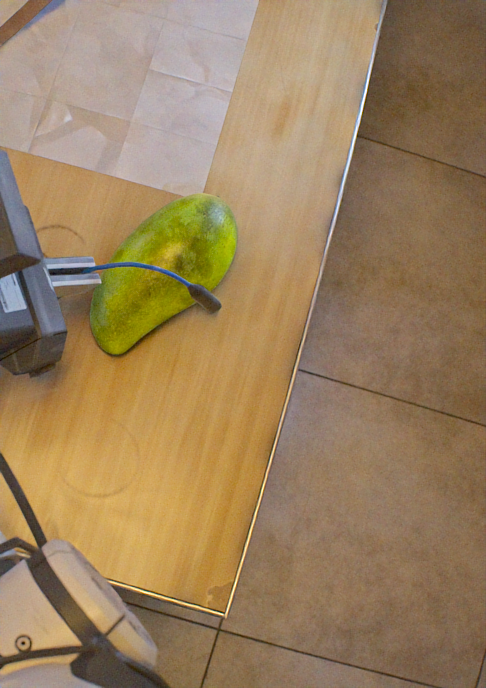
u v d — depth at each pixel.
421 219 1.687
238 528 0.841
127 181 0.903
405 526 1.582
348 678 1.535
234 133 0.912
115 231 0.894
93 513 0.845
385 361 1.637
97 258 0.889
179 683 1.537
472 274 1.666
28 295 0.723
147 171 0.905
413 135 1.718
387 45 1.755
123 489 0.848
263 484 0.849
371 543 1.578
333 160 0.907
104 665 0.460
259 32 0.934
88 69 0.926
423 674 1.534
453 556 1.572
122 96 0.920
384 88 1.737
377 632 1.549
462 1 1.776
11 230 0.559
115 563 0.836
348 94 0.920
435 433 1.612
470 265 1.670
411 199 1.694
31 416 0.861
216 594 0.830
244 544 0.838
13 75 0.926
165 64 0.927
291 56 0.929
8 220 0.560
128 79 0.924
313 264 0.887
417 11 1.770
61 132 0.913
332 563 1.572
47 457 0.854
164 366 0.869
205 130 0.913
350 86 0.922
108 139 0.911
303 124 0.914
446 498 1.591
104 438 0.857
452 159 1.709
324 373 1.634
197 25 0.935
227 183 0.902
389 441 1.611
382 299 1.658
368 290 1.662
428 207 1.691
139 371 0.868
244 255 0.889
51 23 0.937
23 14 0.920
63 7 0.940
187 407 0.862
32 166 0.907
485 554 1.571
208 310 0.848
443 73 1.744
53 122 0.915
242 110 0.917
